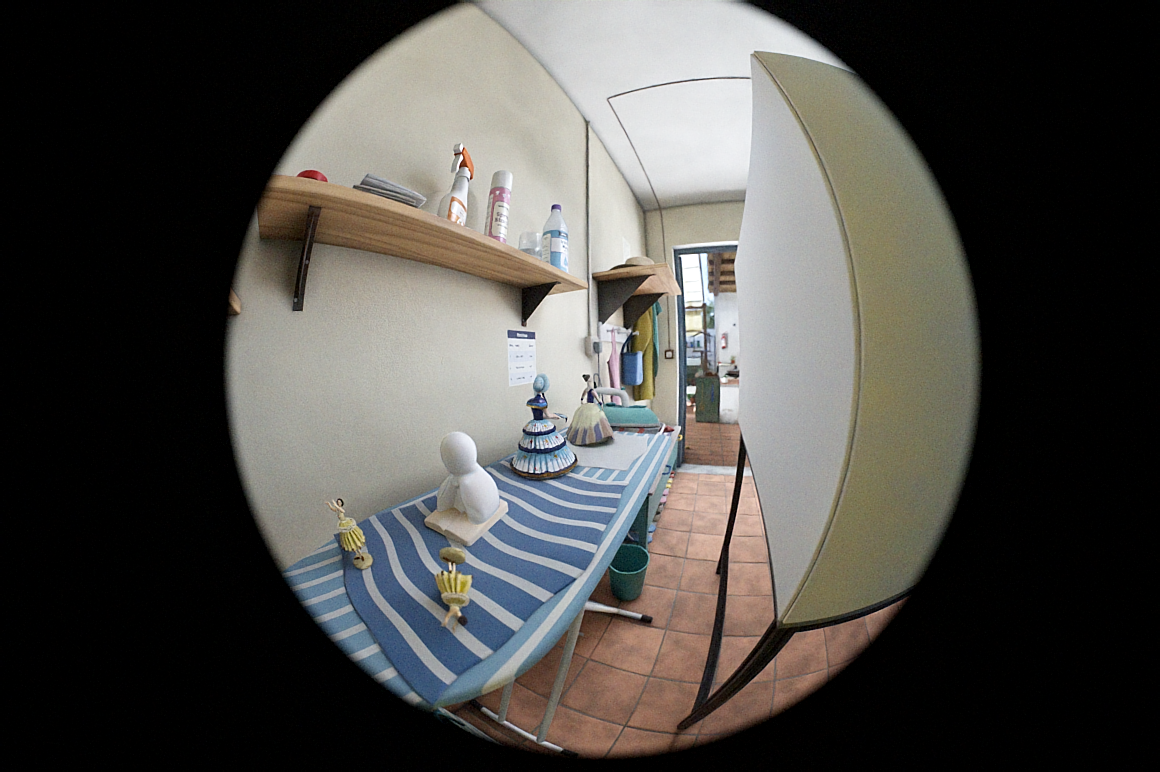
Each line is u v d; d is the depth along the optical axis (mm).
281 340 163
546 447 536
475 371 585
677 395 2259
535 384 572
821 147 108
